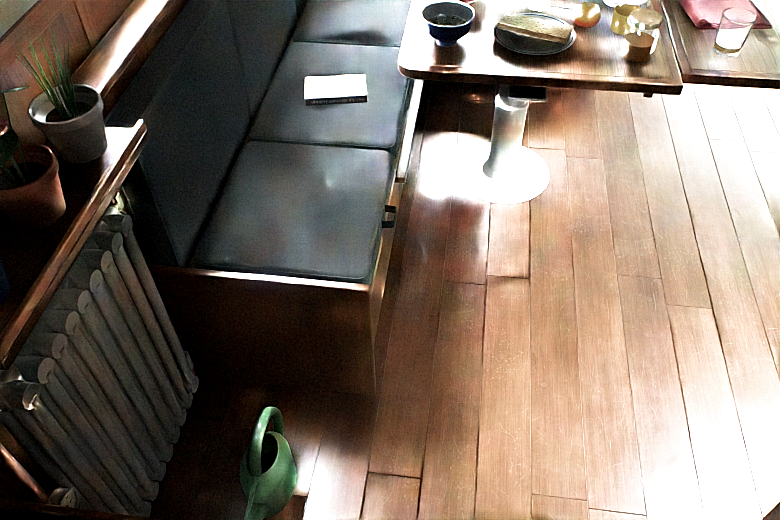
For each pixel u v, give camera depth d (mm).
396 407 1803
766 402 1795
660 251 2171
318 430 1762
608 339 1941
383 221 1654
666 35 1656
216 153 1703
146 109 1345
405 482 1662
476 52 1616
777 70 1543
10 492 1197
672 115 2663
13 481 1202
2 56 1064
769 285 2067
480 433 1748
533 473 1672
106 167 1128
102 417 1233
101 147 1138
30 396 1015
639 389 1828
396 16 2298
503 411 1790
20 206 978
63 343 1089
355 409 1801
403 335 1963
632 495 1630
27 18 1115
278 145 1839
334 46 2183
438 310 2023
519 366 1884
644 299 2038
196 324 1687
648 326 1970
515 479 1662
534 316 2002
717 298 2036
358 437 1746
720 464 1680
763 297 2036
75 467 1176
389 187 1763
